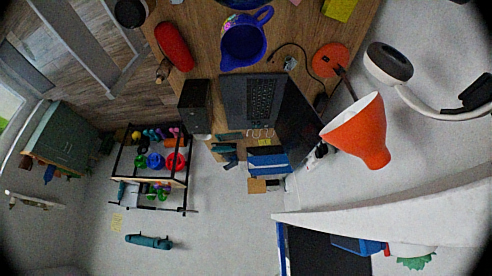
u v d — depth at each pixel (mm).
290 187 1299
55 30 163
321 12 278
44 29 574
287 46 379
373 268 299
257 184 1421
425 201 64
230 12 296
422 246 113
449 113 79
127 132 1789
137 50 419
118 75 361
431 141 190
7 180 662
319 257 353
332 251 356
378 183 348
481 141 92
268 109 604
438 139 174
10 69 670
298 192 1136
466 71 105
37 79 912
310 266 343
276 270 1266
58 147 1210
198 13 291
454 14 94
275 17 307
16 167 790
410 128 243
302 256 363
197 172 1912
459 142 131
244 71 457
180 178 1878
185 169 1941
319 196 759
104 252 1330
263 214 1600
